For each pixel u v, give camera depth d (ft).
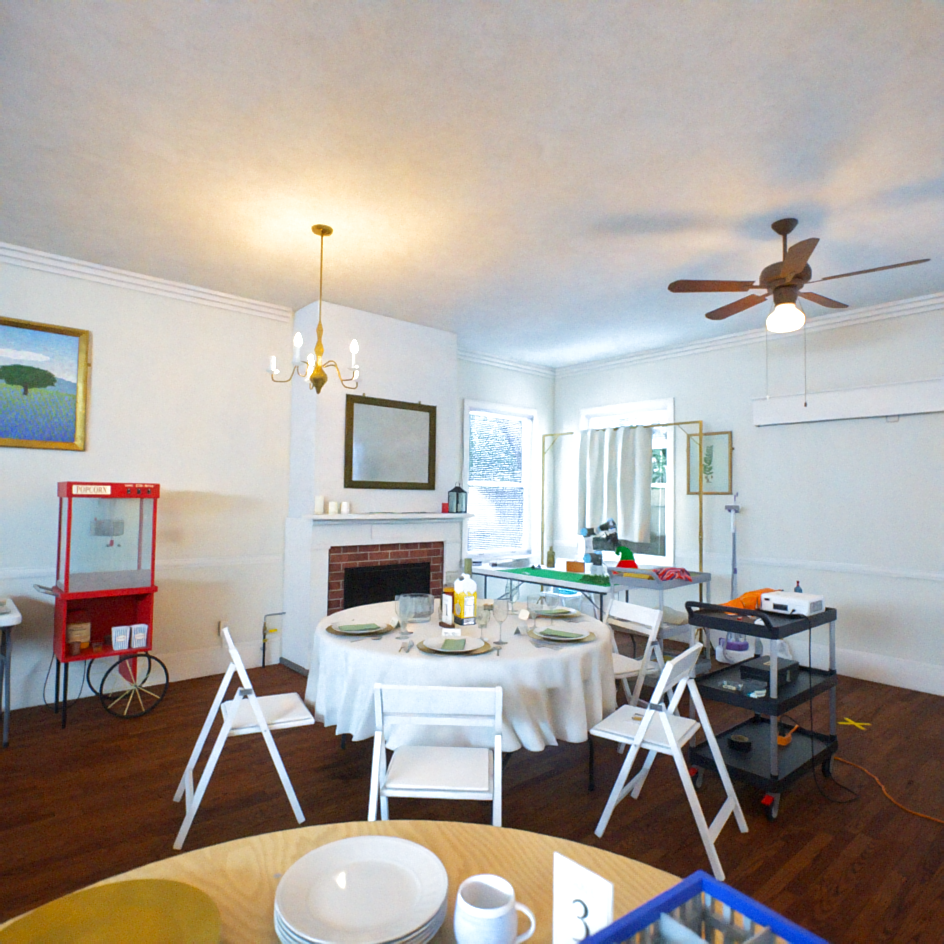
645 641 20.175
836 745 10.378
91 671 13.976
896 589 15.746
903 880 7.574
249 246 12.919
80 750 11.017
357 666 8.632
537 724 8.323
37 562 13.387
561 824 8.757
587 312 17.132
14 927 2.918
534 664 8.330
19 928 2.918
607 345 20.768
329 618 10.776
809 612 9.933
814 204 10.732
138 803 9.170
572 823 8.789
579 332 19.200
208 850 3.764
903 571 15.592
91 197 10.872
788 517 17.821
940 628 15.025
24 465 13.271
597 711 9.008
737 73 7.477
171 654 15.115
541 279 14.606
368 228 11.963
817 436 17.311
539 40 6.987
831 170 9.626
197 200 10.925
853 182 9.977
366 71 7.539
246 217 11.567
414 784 6.840
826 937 6.560
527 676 8.290
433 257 13.363
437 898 3.094
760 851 8.156
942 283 14.473
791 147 9.019
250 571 16.491
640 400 21.780
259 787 9.727
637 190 10.339
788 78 7.551
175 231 12.233
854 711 13.695
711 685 9.978
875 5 6.425
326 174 9.974
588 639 9.389
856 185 10.069
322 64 7.428
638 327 18.546
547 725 8.303
